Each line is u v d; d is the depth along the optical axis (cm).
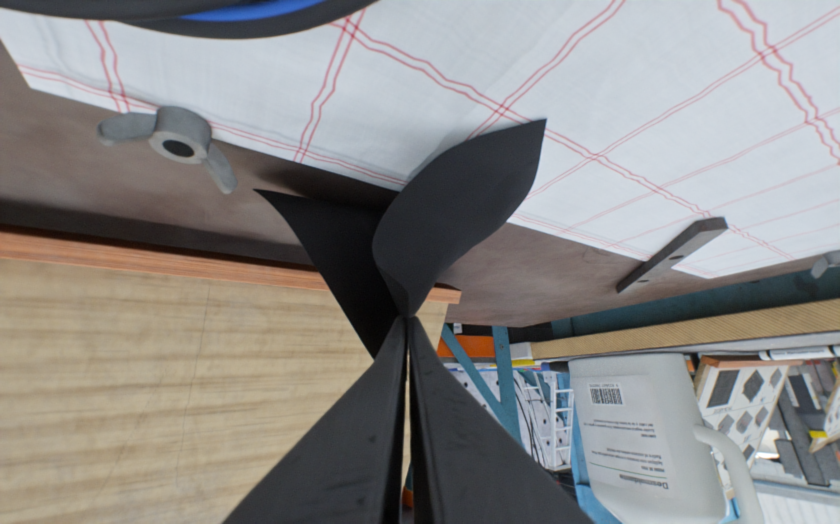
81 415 18.4
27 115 10.7
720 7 8.3
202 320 20.2
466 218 14.4
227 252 22.1
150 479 20.7
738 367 54.5
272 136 11.9
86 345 17.9
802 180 16.3
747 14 8.5
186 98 10.2
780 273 32.9
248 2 7.8
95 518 19.8
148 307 18.8
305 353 23.8
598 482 50.0
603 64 9.6
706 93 10.9
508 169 13.9
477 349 61.1
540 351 58.9
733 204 18.4
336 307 24.1
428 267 13.4
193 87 9.9
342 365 25.3
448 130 12.0
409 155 13.2
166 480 21.2
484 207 14.7
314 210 13.8
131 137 9.6
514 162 13.6
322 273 11.6
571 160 14.0
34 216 16.7
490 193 14.4
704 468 42.9
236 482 23.4
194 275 18.3
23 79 9.5
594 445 51.1
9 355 16.6
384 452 5.2
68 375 17.8
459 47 9.0
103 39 8.4
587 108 11.3
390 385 6.8
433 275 13.7
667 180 15.8
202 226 18.4
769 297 37.8
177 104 10.4
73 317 17.4
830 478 117.4
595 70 9.8
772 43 9.3
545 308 44.9
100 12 6.7
